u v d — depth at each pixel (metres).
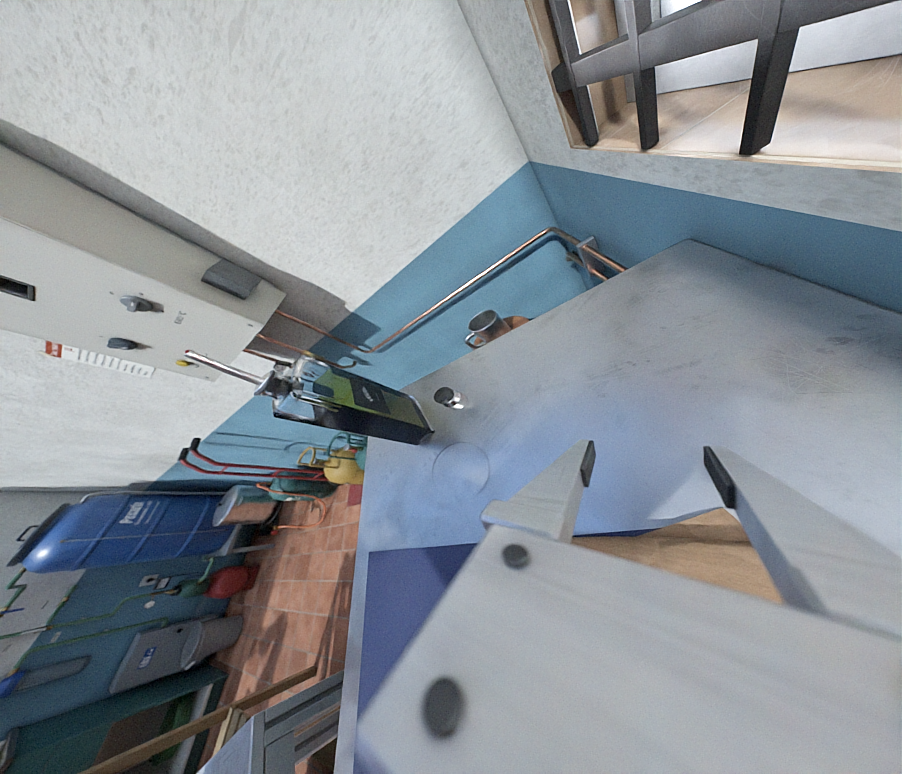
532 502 0.087
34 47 0.309
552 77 0.261
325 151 0.420
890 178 0.111
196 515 1.990
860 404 0.131
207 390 0.984
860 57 0.142
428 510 0.267
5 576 1.616
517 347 0.307
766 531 0.060
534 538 0.061
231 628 1.879
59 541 1.526
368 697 0.207
